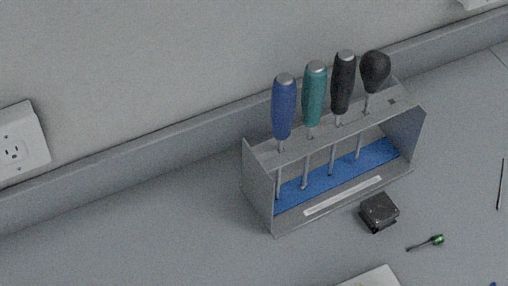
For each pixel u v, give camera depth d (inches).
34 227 36.17
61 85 31.05
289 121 31.55
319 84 30.81
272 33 35.50
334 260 35.29
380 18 38.89
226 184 38.26
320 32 37.28
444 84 43.45
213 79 35.95
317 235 36.25
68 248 35.42
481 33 43.94
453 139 40.54
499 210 37.29
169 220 36.70
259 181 34.43
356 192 37.84
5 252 35.10
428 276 34.67
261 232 36.33
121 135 35.66
